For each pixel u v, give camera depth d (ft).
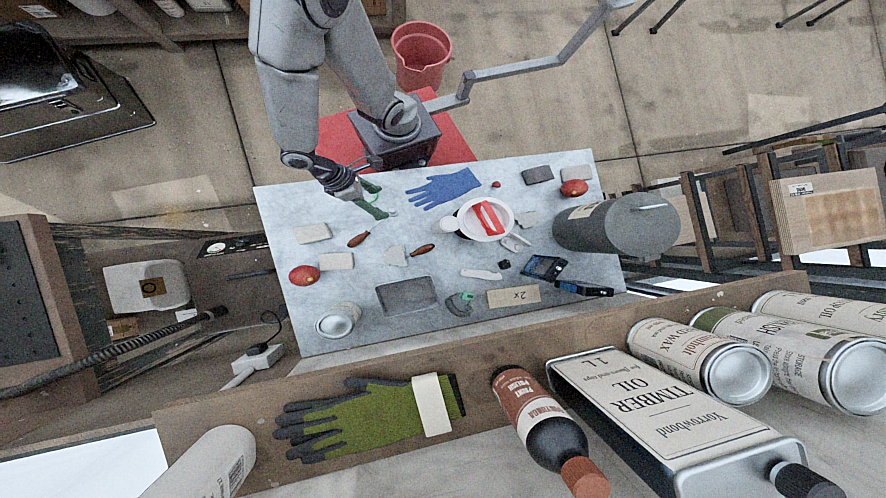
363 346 2.215
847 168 2.040
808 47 6.598
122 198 4.468
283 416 0.917
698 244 2.563
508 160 2.410
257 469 0.957
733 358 0.893
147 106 4.535
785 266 2.008
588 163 2.524
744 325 1.052
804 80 6.569
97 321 2.215
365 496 0.879
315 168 1.343
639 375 0.924
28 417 1.844
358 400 0.945
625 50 5.863
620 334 1.170
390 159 2.300
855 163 2.937
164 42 4.365
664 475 0.605
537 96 5.555
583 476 0.612
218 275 2.890
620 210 1.786
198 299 2.860
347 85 1.208
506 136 5.448
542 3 5.593
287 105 0.959
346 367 1.025
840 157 2.037
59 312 1.931
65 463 2.674
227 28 4.336
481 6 5.402
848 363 0.835
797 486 0.555
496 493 0.822
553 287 2.459
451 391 1.004
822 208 1.925
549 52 5.604
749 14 6.352
